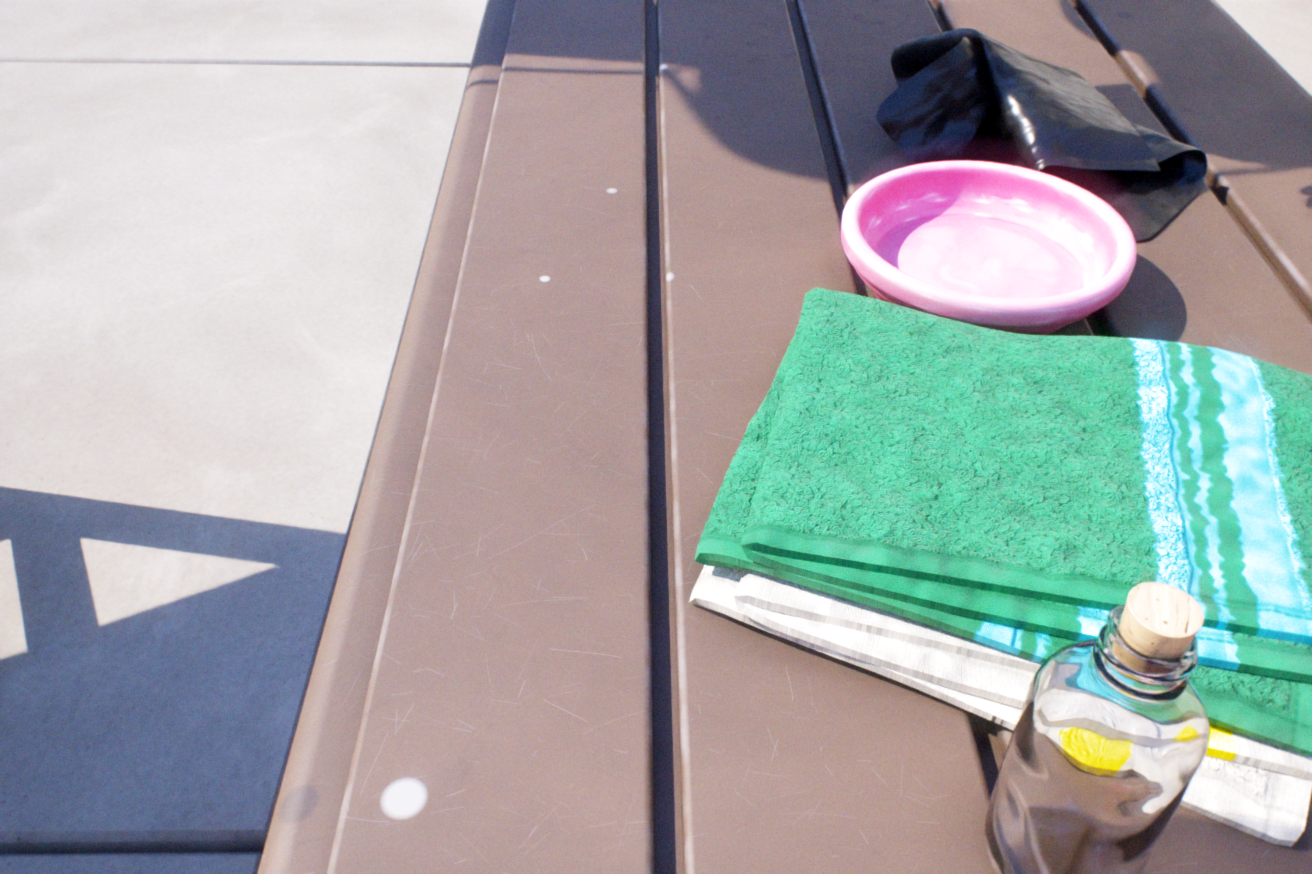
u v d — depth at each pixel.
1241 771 0.330
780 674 0.361
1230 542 0.367
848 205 0.523
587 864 0.313
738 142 0.634
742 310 0.512
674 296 0.520
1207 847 0.319
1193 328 0.504
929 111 0.614
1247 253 0.550
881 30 0.753
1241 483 0.387
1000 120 0.624
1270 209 0.582
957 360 0.437
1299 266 0.542
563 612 0.379
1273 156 0.624
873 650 0.355
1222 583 0.354
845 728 0.347
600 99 0.673
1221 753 0.331
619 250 0.550
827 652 0.362
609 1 0.788
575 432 0.448
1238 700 0.333
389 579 0.400
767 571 0.367
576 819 0.323
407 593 0.385
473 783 0.331
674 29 0.752
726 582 0.379
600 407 0.460
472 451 0.439
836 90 0.685
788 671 0.362
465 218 0.586
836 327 0.448
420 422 0.464
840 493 0.381
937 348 0.443
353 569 0.405
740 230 0.564
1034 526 0.371
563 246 0.552
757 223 0.569
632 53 0.723
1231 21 0.767
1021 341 0.448
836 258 0.546
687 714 0.350
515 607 0.381
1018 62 0.605
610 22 0.760
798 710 0.351
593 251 0.549
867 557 0.360
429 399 0.475
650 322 0.519
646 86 0.706
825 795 0.330
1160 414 0.410
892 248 0.536
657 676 0.370
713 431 0.449
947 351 0.441
